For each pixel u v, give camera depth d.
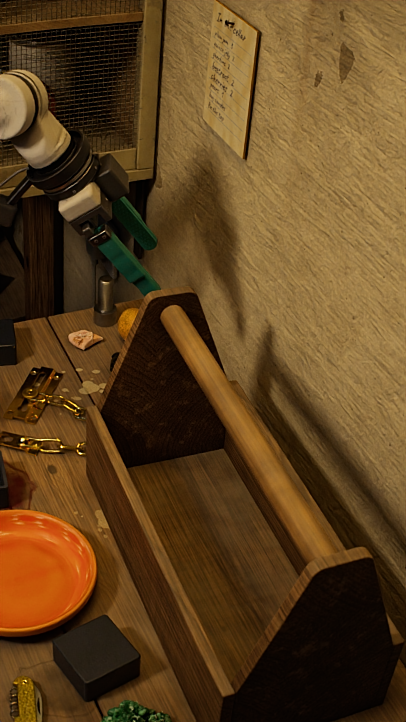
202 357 0.956
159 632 0.946
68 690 0.899
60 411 1.213
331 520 1.090
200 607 0.979
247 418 0.890
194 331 0.991
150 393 1.080
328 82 0.919
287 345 1.108
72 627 0.959
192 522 1.070
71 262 1.819
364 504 1.018
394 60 0.815
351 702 0.879
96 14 1.194
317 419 1.077
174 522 1.068
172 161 1.298
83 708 0.885
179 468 1.135
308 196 1.000
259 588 1.002
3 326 1.291
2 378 1.256
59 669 0.918
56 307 1.975
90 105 1.505
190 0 1.152
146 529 0.939
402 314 0.889
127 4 1.234
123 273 1.045
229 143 1.123
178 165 1.282
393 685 0.923
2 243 2.136
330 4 0.884
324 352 1.035
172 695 0.903
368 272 0.927
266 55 1.016
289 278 1.073
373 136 0.871
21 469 1.129
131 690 0.905
